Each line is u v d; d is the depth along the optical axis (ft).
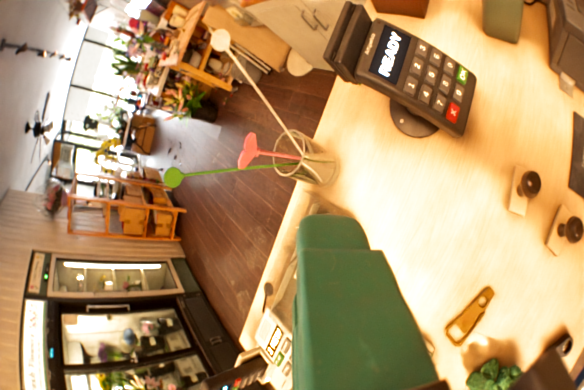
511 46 0.636
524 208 0.611
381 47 0.725
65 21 5.577
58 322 2.970
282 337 1.283
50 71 6.289
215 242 7.439
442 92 0.692
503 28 0.589
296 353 0.257
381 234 1.091
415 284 0.954
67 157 12.433
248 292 6.160
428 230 0.943
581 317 0.316
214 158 7.943
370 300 0.176
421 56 0.689
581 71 0.272
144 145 14.554
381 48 0.726
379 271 0.205
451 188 0.885
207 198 8.005
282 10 2.920
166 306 6.311
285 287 1.405
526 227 0.628
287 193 5.526
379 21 0.709
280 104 5.972
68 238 5.272
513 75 0.654
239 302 6.393
